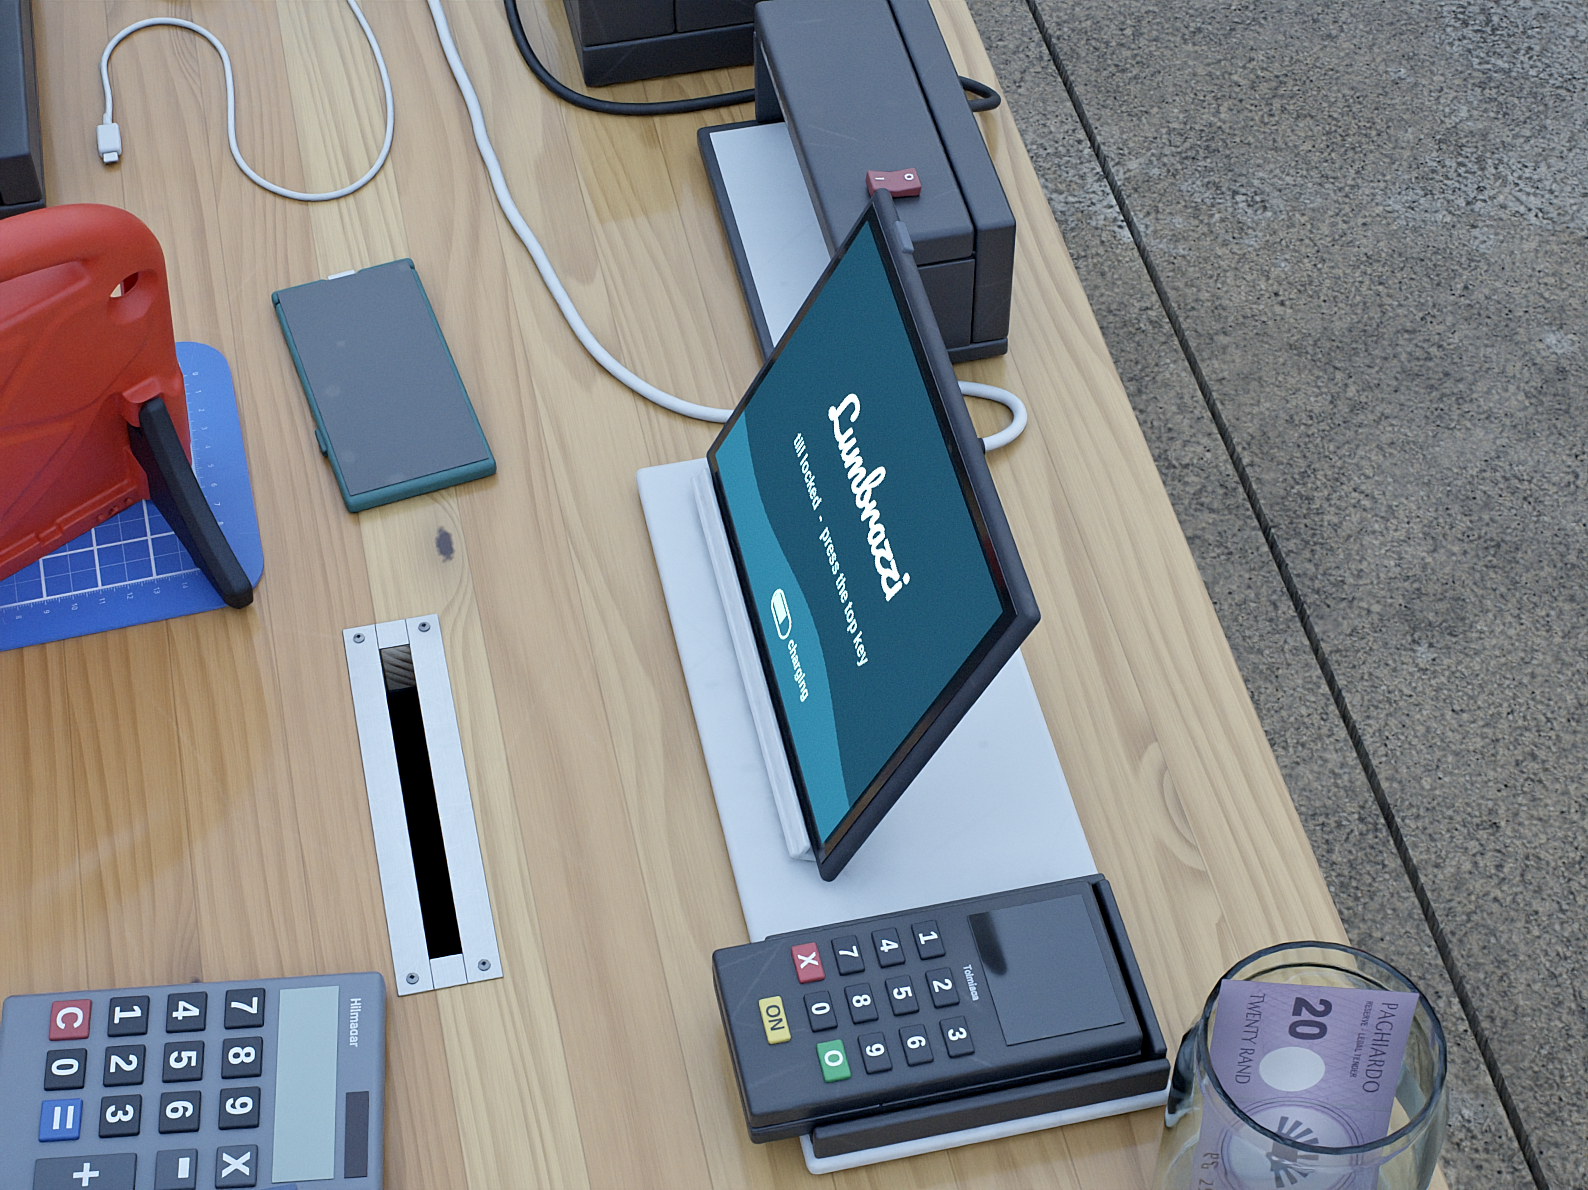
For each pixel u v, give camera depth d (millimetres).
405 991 1180
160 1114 1125
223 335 1429
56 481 1305
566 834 1232
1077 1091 1119
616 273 1455
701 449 1376
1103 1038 1116
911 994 1127
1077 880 1179
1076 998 1127
